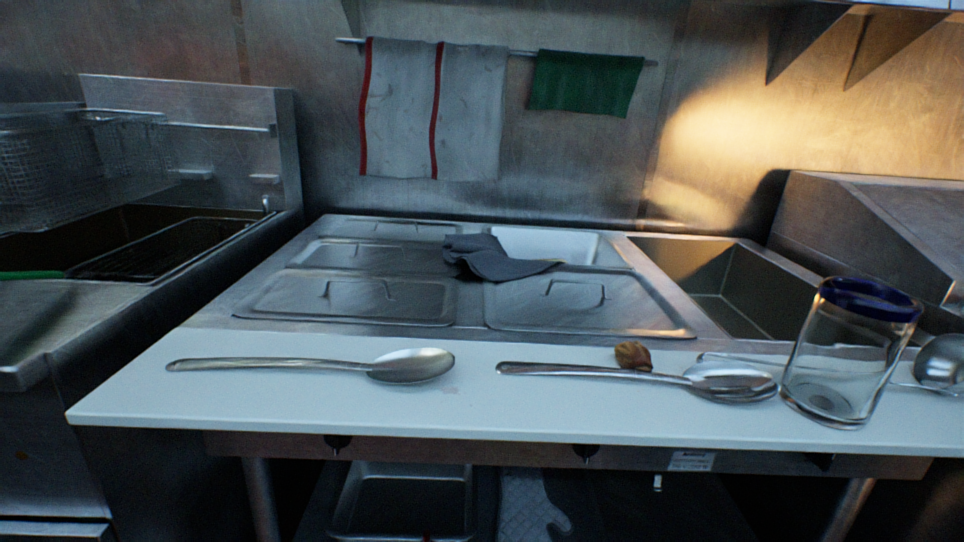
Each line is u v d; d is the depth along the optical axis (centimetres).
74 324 48.8
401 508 103.6
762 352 59.9
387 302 66.6
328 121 105.9
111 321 51.1
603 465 66.5
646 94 105.0
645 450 65.5
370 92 98.3
